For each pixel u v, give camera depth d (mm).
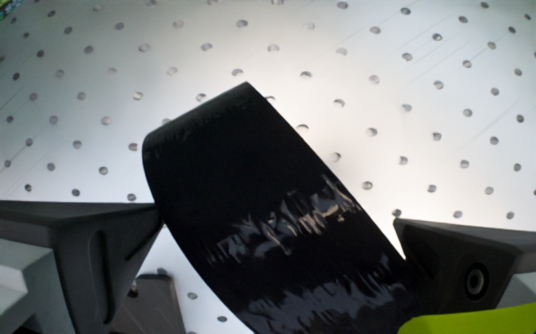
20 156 214
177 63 205
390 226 202
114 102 208
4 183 216
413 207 201
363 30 197
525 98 193
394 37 196
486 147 196
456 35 193
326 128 202
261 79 202
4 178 216
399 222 96
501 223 198
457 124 197
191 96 205
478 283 50
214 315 212
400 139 199
